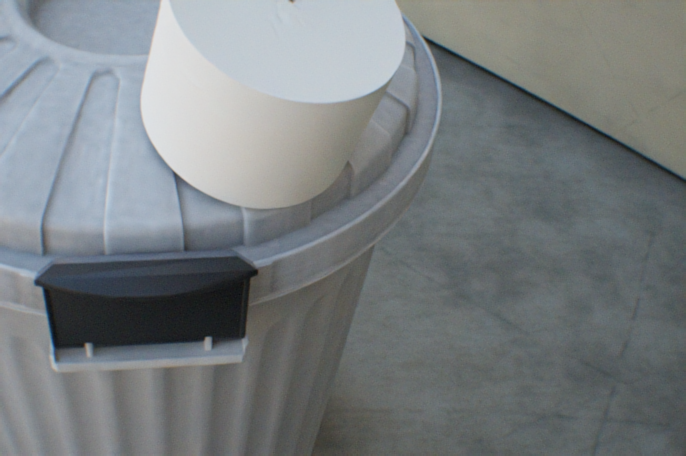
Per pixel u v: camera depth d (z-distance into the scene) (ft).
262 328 1.970
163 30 1.515
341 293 2.199
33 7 2.035
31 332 1.834
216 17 1.481
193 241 1.680
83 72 1.784
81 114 1.733
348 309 2.317
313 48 1.511
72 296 1.560
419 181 2.034
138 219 1.629
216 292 1.625
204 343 1.790
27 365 1.954
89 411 2.055
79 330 1.633
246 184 1.622
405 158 1.996
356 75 1.508
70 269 1.552
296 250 1.727
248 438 2.328
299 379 2.314
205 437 2.207
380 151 1.892
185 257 1.623
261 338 1.998
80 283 1.522
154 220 1.634
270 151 1.543
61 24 2.021
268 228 1.733
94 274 1.544
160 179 1.675
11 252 1.640
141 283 1.543
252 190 1.637
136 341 1.689
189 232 1.664
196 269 1.586
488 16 5.213
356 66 1.519
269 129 1.494
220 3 1.501
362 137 1.878
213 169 1.608
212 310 1.661
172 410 2.079
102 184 1.658
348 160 1.830
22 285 1.611
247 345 1.780
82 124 1.720
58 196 1.635
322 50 1.515
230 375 2.061
